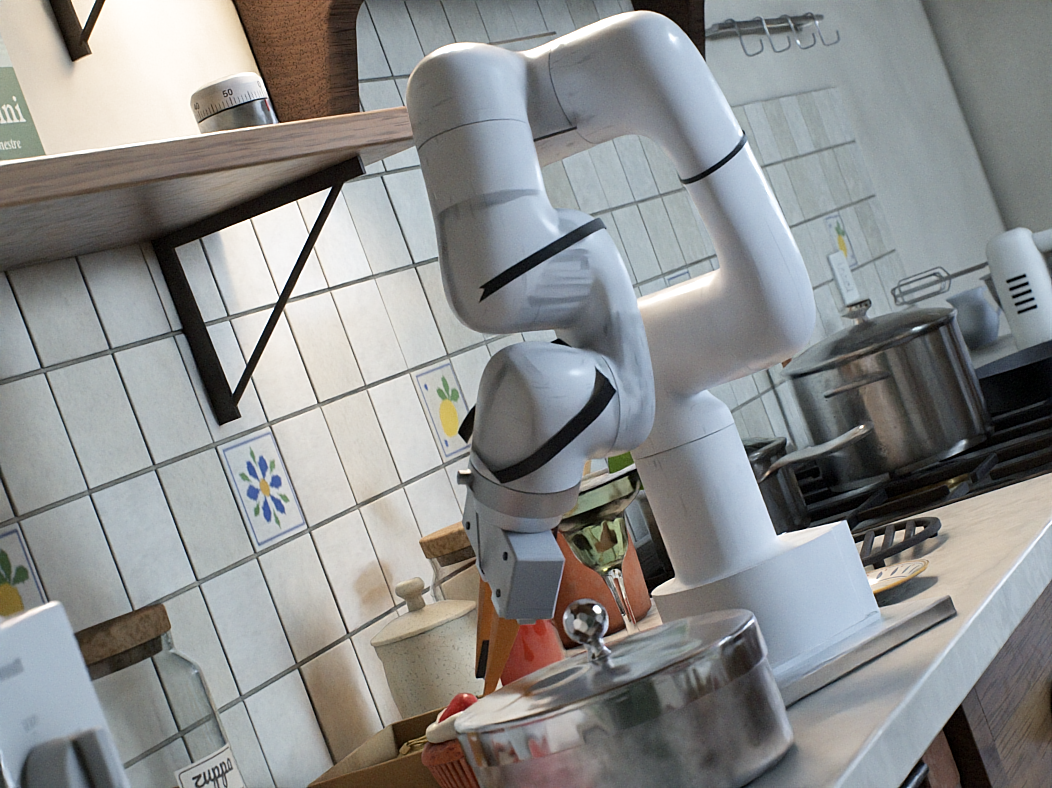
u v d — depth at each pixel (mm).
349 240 2469
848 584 1808
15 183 1539
